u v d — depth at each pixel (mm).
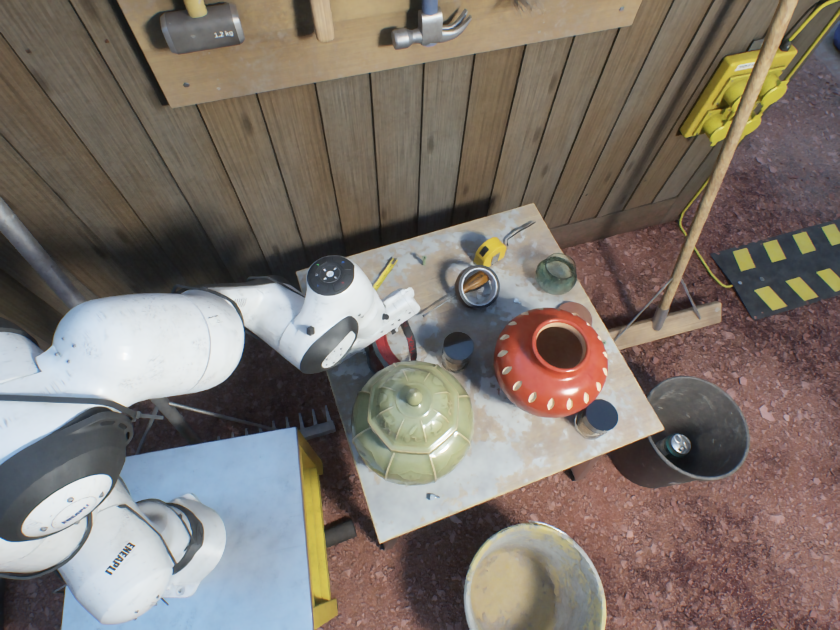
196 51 742
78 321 450
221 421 1518
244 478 1055
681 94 1289
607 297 1756
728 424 1313
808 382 1644
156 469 1056
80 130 879
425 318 1112
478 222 1232
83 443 417
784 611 1352
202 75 831
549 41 1020
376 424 799
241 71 845
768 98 1258
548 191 1489
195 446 1079
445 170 1267
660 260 1831
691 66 1209
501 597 1333
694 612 1344
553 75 1105
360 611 1315
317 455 1375
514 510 1438
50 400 421
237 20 724
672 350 1677
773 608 1354
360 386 1039
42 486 391
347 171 1164
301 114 993
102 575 629
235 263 1329
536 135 1259
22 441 400
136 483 1043
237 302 715
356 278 742
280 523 1019
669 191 1705
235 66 834
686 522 1441
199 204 1111
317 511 1287
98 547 642
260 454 1077
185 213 1128
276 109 963
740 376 1646
